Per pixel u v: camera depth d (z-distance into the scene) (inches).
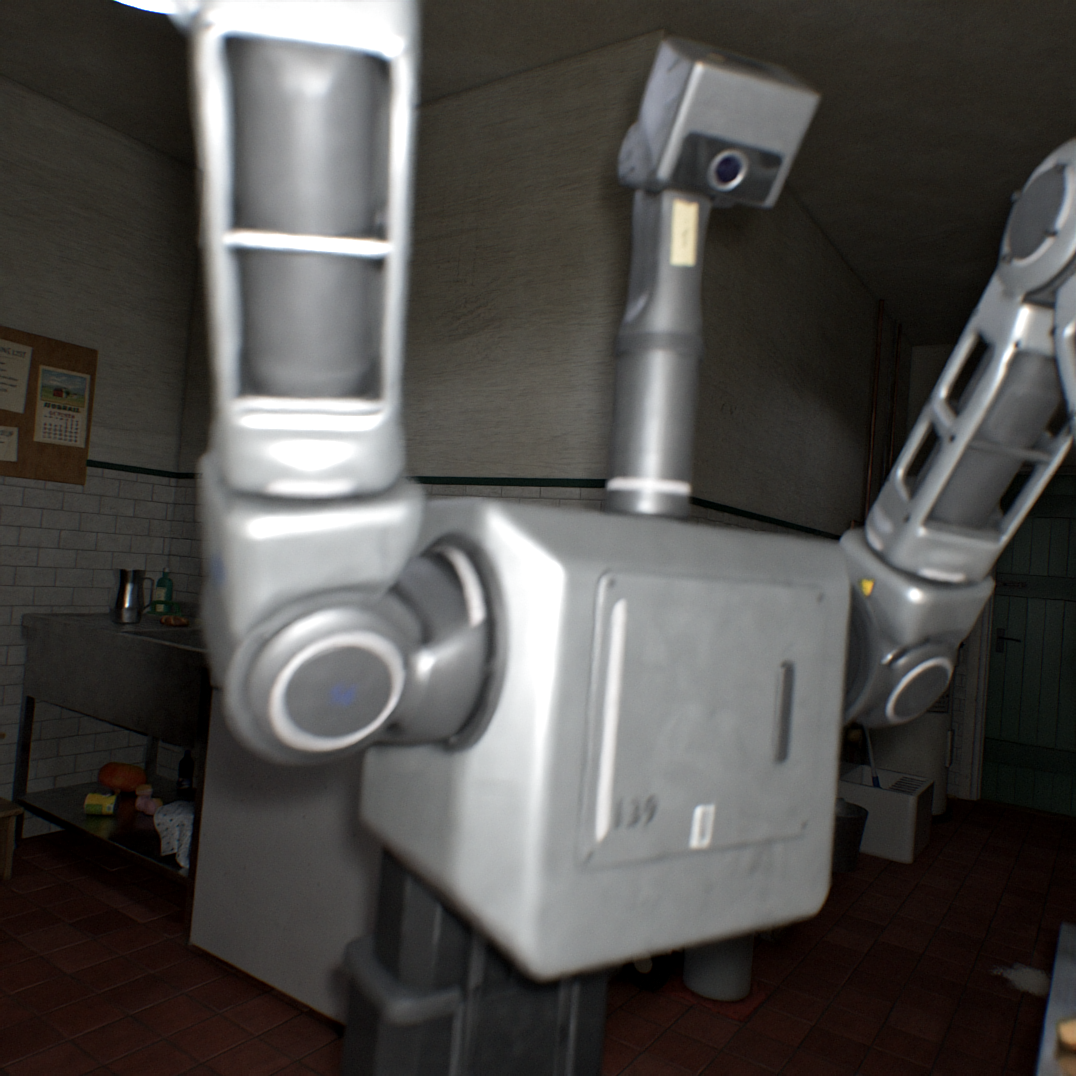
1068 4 91.97
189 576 147.16
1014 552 211.11
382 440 15.26
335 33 12.12
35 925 105.10
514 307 111.51
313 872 89.72
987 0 92.39
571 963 19.27
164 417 149.10
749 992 102.33
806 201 144.59
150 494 147.60
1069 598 203.11
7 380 127.50
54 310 132.99
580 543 19.80
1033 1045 96.20
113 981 93.62
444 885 19.46
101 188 137.97
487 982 27.24
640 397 23.43
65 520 135.96
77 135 134.44
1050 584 205.48
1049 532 207.21
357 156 13.28
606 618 19.52
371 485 15.61
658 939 20.66
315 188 13.14
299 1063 81.67
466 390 115.14
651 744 20.34
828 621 23.81
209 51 11.83
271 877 93.33
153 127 137.39
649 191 24.22
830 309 162.96
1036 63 102.49
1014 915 135.54
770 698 22.53
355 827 86.75
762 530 138.47
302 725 16.52
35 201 129.86
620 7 98.54
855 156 128.15
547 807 18.85
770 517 140.65
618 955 20.01
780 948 116.14
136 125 137.19
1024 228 20.89
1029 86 107.17
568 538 19.72
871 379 191.44
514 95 113.94
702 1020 95.75
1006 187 133.90
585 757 19.34
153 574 148.85
